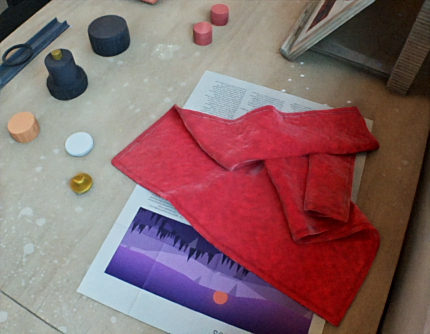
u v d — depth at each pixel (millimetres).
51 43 574
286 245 401
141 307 366
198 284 380
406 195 440
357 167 459
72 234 406
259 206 424
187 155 459
